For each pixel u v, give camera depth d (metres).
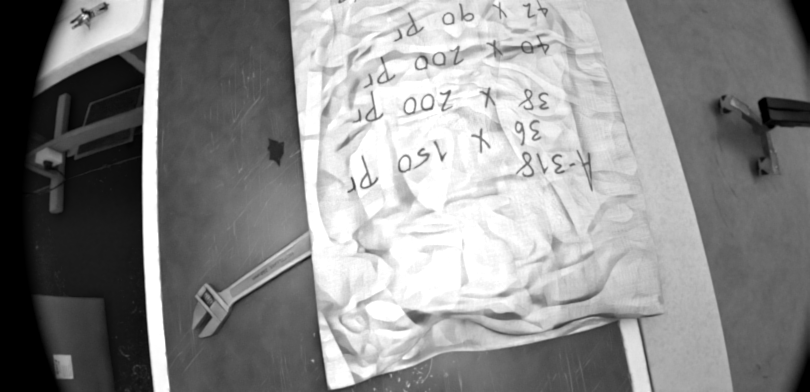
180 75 0.577
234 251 0.521
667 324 0.493
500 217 0.443
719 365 0.480
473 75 0.485
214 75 0.575
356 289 0.451
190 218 0.531
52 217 1.323
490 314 0.439
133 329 1.238
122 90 1.425
